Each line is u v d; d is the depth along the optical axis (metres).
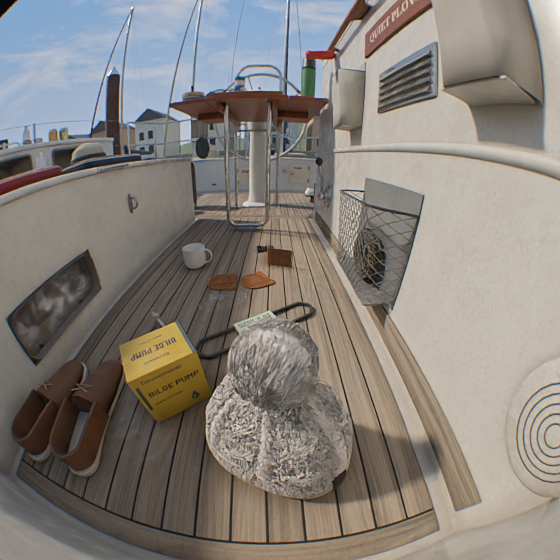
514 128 0.133
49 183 0.301
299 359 0.167
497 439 0.164
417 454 0.293
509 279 0.186
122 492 0.200
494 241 0.206
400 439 0.319
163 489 0.226
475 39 0.083
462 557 0.065
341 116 0.580
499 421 0.170
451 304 0.294
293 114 1.093
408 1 0.171
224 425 0.212
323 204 1.185
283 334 0.183
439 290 0.325
